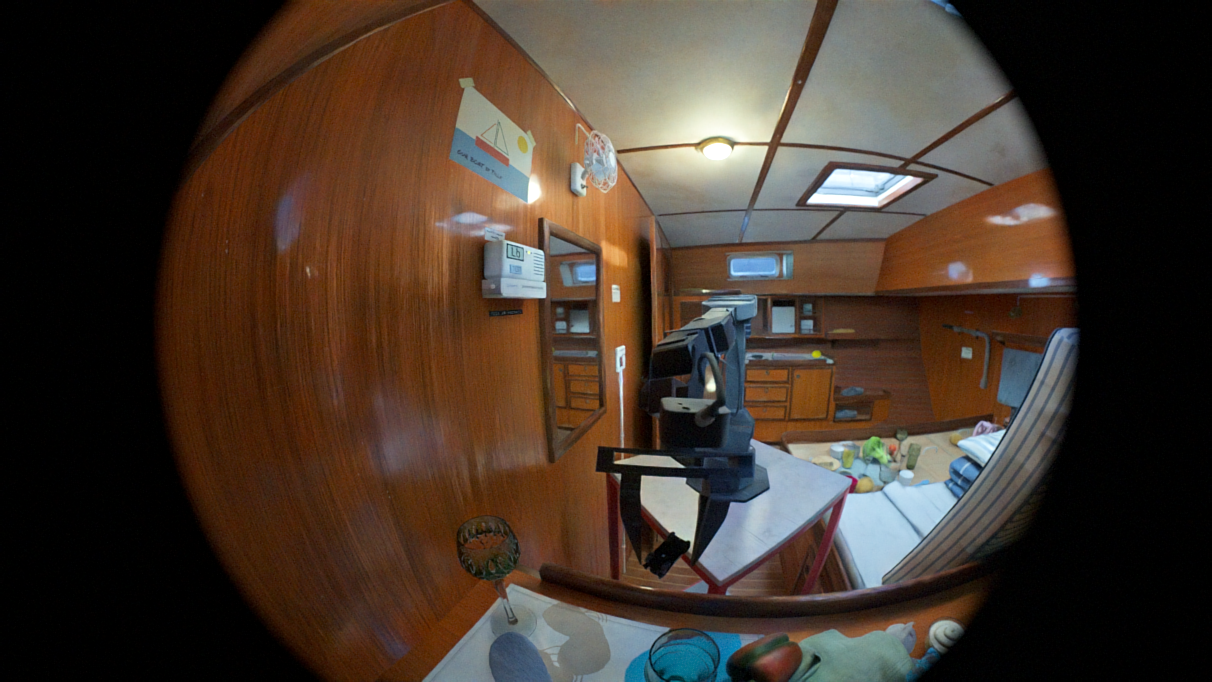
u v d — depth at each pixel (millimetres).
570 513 701
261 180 126
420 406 319
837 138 753
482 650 231
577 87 626
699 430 184
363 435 238
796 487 566
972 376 1338
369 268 254
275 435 147
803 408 2332
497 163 447
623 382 1177
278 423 151
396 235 284
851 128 668
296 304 177
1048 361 125
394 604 211
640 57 513
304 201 172
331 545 170
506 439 482
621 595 341
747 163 1075
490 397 450
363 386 246
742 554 399
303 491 160
